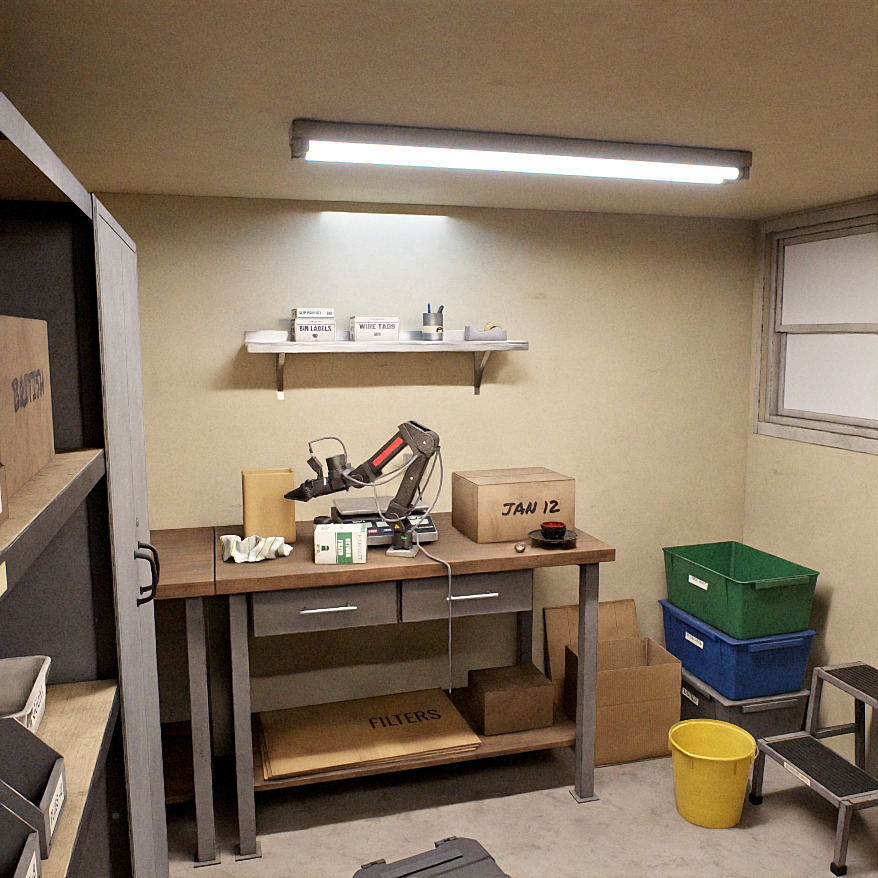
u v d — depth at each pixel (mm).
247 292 2917
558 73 1529
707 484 3538
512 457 3273
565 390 3301
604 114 1813
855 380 3041
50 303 1401
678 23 1279
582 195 2861
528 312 3218
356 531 2473
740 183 2627
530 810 2732
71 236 1397
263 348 2721
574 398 3316
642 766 3010
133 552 1791
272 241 2920
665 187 2704
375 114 1810
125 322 1805
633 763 3032
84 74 1513
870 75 1526
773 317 3410
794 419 3308
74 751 1224
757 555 3357
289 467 3033
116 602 1472
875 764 2906
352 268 3009
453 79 1564
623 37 1342
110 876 1546
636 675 2995
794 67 1486
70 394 1427
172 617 2981
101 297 1427
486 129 1946
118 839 1530
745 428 3557
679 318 3404
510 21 1274
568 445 3334
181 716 3033
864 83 1575
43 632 1461
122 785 1520
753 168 2391
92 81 1555
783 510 3352
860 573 2952
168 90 1620
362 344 2810
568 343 3280
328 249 2977
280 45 1375
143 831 1732
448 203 3029
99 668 1484
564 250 3228
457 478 2893
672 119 1853
